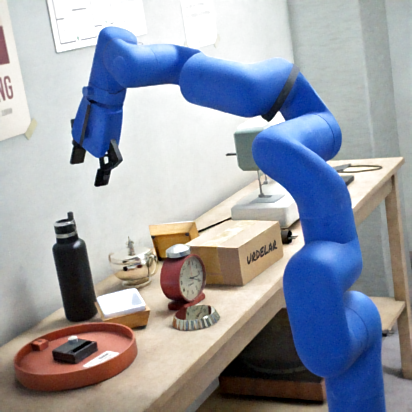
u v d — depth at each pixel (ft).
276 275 6.274
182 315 5.590
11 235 5.914
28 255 6.072
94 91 5.229
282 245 6.975
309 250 4.159
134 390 4.752
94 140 5.364
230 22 9.156
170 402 4.973
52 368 5.089
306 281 4.115
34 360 5.253
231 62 4.536
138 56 4.904
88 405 4.658
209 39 8.684
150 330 5.595
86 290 5.912
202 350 5.147
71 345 5.230
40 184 6.211
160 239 6.989
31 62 6.153
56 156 6.388
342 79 10.597
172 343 5.324
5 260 5.853
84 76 6.734
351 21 10.343
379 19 11.019
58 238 5.851
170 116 7.944
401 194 11.804
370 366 4.448
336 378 4.488
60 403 4.736
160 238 6.983
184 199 8.148
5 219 5.863
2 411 4.751
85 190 6.709
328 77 10.669
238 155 7.343
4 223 5.852
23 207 6.035
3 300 5.825
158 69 5.003
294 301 4.188
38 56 6.226
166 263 5.834
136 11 7.433
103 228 6.919
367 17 10.536
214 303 5.902
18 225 5.983
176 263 5.789
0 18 5.855
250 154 7.283
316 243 4.241
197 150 8.409
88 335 5.524
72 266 5.840
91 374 4.888
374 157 10.709
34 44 6.188
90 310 5.948
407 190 13.344
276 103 4.464
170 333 5.491
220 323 5.526
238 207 7.501
